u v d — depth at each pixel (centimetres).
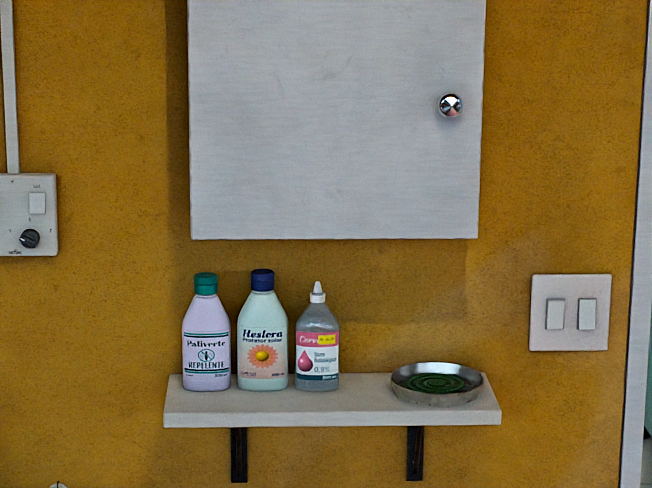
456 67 196.9
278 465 227.1
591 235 220.1
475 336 223.2
